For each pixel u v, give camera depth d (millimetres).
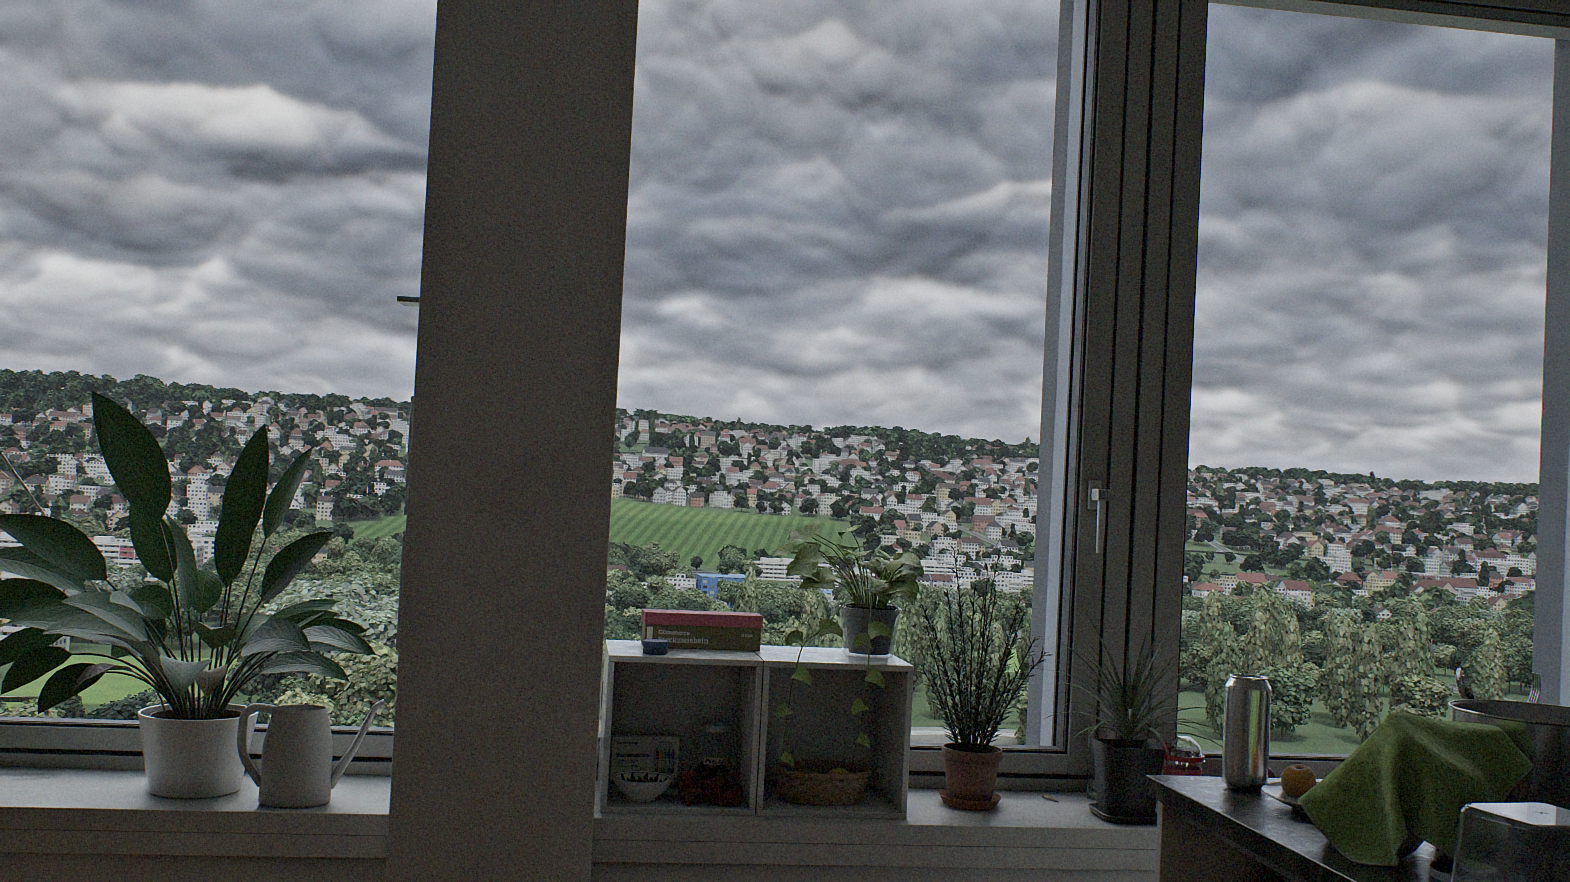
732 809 2712
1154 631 3146
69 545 2597
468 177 2477
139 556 2740
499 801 2461
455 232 2472
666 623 2850
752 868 2689
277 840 2552
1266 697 2120
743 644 2881
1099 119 3154
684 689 2965
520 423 2480
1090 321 3141
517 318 2483
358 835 2573
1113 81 3160
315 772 2602
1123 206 3156
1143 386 3153
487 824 2457
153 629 2522
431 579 2453
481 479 2469
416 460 2454
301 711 2600
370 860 2593
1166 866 2178
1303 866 1730
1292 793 2040
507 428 2477
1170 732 2833
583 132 2506
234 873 2560
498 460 2473
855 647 2696
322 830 2563
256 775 2601
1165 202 3170
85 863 2525
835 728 3007
